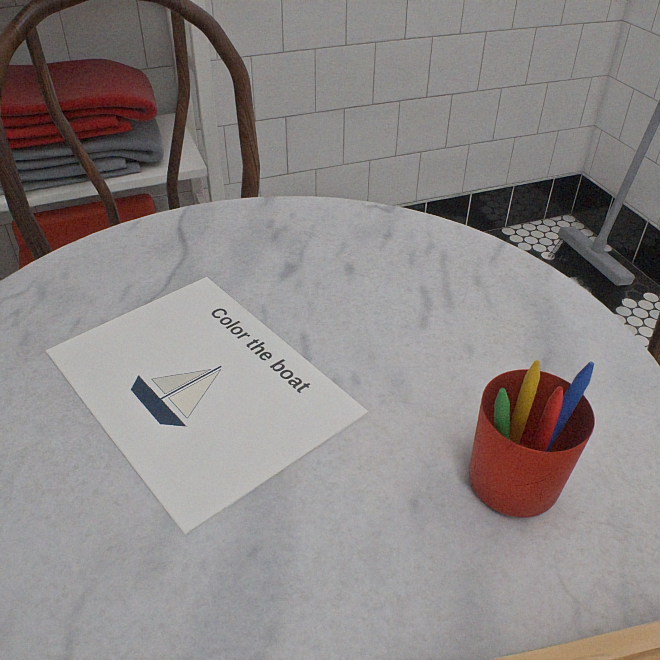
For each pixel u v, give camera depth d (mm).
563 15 1645
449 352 498
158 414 444
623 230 1904
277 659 322
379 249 605
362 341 507
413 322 525
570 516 387
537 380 355
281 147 1599
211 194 1263
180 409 448
